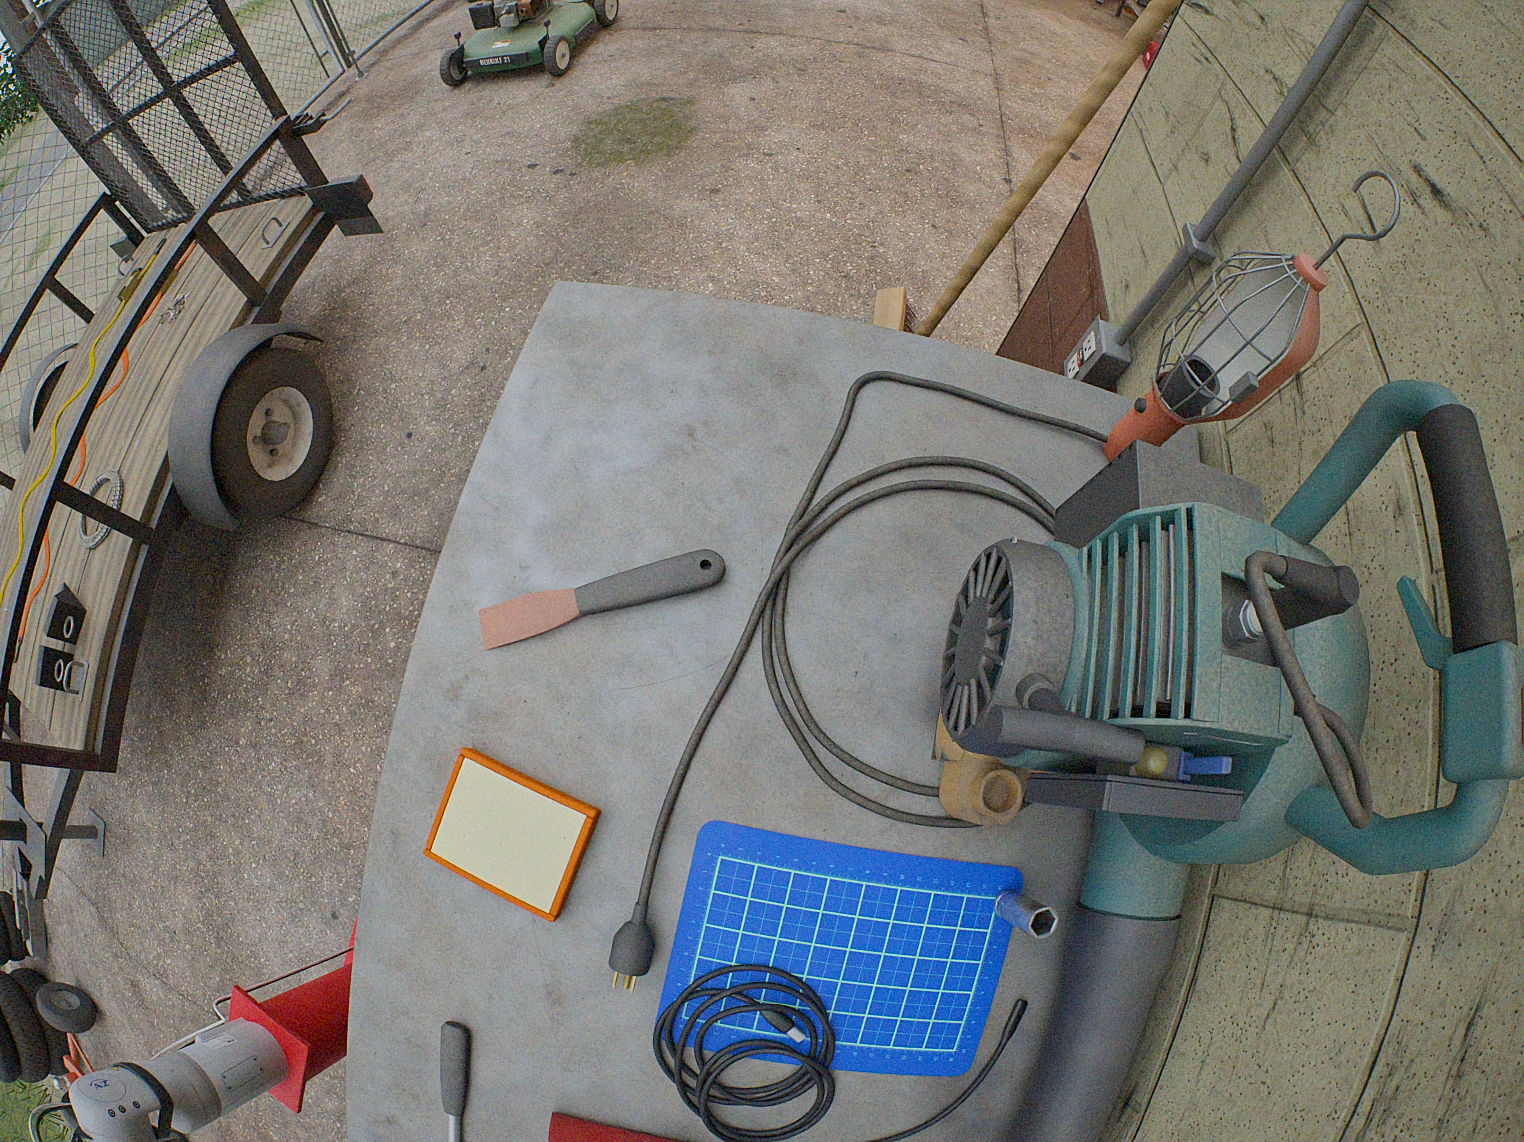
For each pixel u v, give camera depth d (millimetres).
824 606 447
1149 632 219
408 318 1458
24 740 1102
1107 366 681
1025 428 488
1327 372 309
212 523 1025
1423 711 200
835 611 446
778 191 1570
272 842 1096
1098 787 227
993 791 366
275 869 1079
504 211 1564
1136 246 638
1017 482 467
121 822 1071
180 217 1134
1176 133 497
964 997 369
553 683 432
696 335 508
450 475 1326
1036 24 2085
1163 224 562
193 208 1103
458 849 385
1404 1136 80
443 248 1529
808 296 1456
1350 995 180
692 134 1656
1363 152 210
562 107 1728
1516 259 100
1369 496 269
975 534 462
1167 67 480
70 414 975
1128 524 242
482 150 1667
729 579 452
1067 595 271
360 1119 326
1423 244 180
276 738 1161
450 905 387
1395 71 135
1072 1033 305
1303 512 247
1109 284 726
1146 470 243
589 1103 347
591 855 401
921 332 1054
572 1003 370
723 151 1627
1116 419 493
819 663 436
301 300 1503
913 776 416
